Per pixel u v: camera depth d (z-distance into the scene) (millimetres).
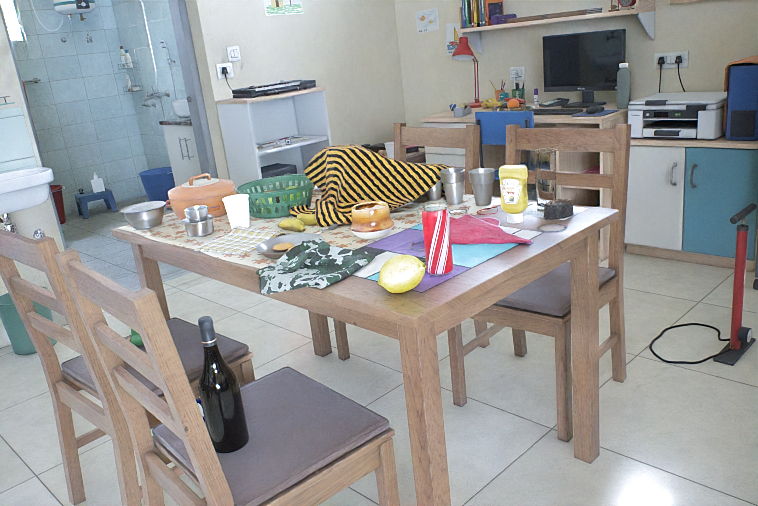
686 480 1820
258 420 1512
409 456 2063
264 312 3335
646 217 3379
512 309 2011
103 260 4575
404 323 1243
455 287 1335
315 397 1585
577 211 1754
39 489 2113
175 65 5701
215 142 4019
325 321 2759
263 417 1522
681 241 3287
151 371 1165
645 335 2651
